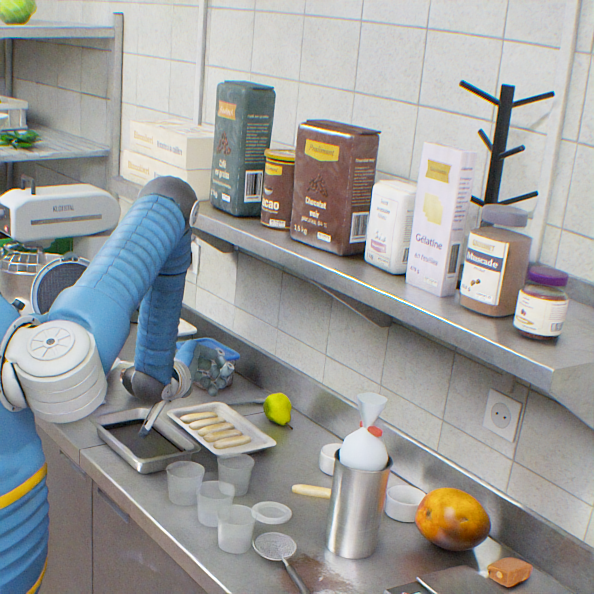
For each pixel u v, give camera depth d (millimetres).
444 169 1456
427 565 1800
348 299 1938
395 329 2034
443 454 1993
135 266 1494
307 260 1697
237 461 2134
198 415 2299
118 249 1493
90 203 2645
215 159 1975
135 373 1952
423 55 1763
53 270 2543
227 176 1943
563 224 1587
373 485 1724
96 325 1389
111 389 2452
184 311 2773
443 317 1443
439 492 1818
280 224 1869
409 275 1587
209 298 2665
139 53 2685
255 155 1902
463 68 1686
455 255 1512
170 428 2170
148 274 1513
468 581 1700
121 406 2362
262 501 1981
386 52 1846
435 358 1948
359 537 1779
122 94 2828
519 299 1377
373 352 2114
